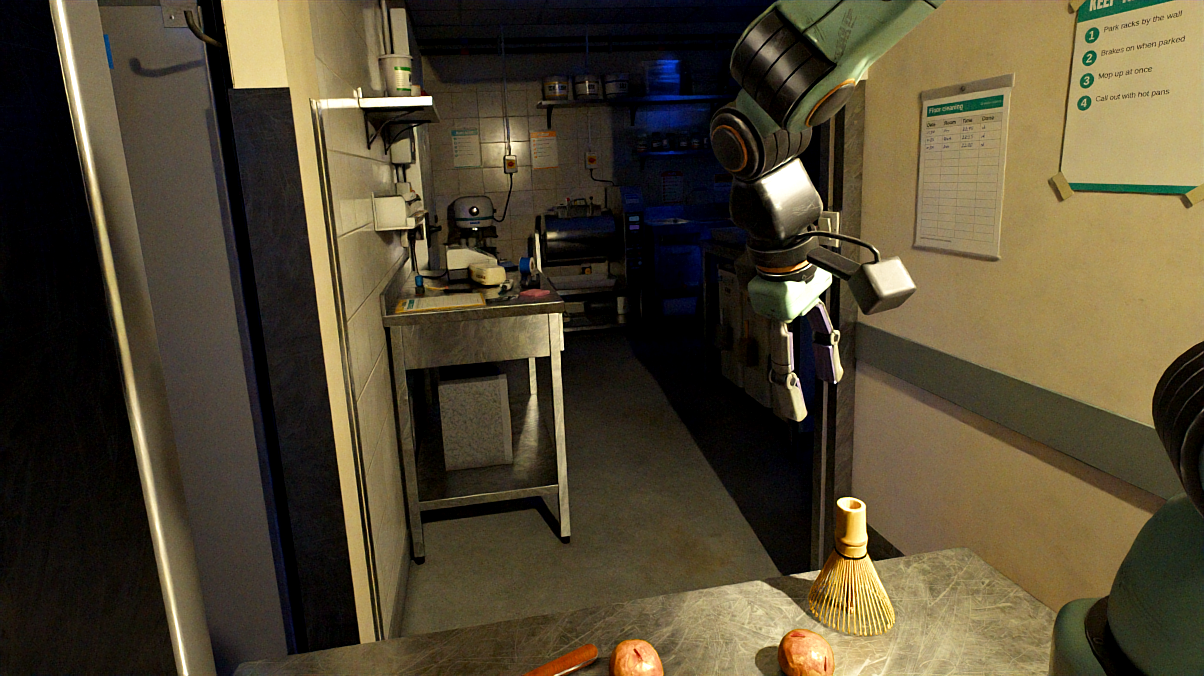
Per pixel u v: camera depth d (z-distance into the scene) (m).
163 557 0.481
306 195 1.182
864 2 0.291
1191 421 0.229
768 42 0.318
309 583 1.283
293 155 1.140
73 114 0.420
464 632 0.581
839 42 0.300
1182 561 0.247
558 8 4.485
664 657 0.538
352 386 1.454
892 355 1.425
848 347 1.563
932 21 1.238
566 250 4.718
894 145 1.374
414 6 4.247
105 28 1.138
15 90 0.356
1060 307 1.014
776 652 0.537
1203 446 0.225
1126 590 0.267
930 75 1.254
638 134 5.208
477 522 2.408
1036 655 0.518
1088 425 0.974
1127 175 0.894
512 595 1.976
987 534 1.199
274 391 1.206
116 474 0.422
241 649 1.379
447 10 4.379
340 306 1.402
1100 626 0.284
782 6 0.314
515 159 5.009
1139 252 0.887
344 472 1.309
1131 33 0.874
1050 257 1.024
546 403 3.626
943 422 1.292
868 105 1.451
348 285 1.511
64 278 0.385
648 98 4.871
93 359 0.408
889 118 1.384
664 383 3.858
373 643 0.573
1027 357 1.082
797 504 2.413
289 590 1.383
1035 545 1.094
